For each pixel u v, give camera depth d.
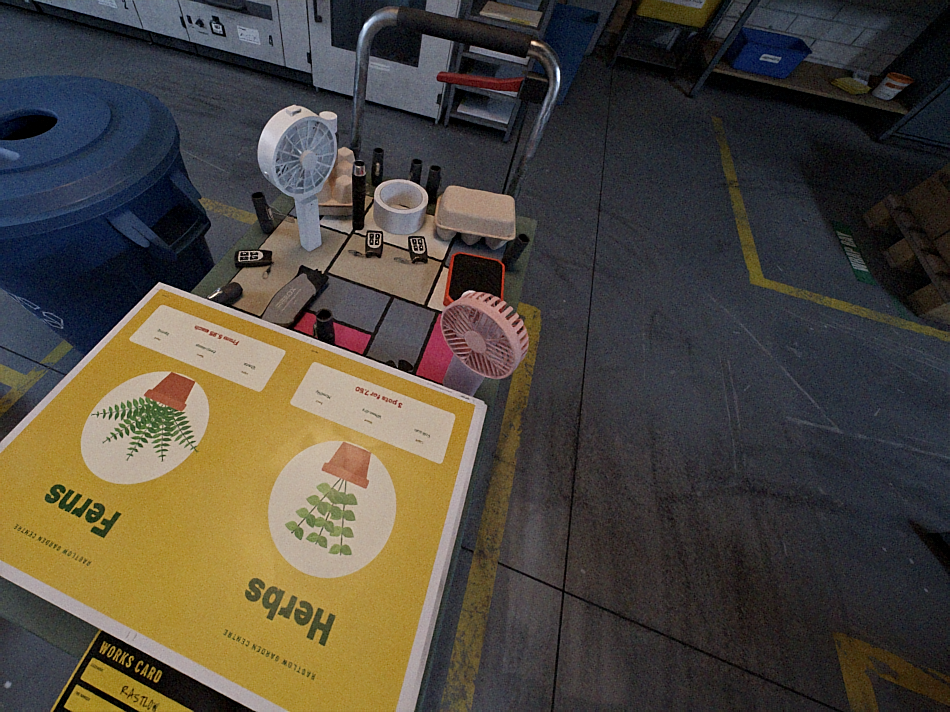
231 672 0.302
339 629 0.322
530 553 1.100
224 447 0.399
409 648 0.318
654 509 1.194
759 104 2.951
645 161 2.355
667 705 0.936
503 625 1.001
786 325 1.673
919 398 1.507
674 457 1.295
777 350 1.590
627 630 1.014
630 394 1.420
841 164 2.516
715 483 1.255
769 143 2.606
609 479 1.236
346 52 2.261
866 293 1.828
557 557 1.099
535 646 0.981
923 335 1.700
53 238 0.760
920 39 2.686
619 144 2.448
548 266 1.770
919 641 1.049
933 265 1.772
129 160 0.804
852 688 0.980
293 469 0.392
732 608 1.060
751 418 1.401
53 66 2.471
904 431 1.418
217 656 0.307
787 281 1.834
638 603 1.050
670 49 3.233
